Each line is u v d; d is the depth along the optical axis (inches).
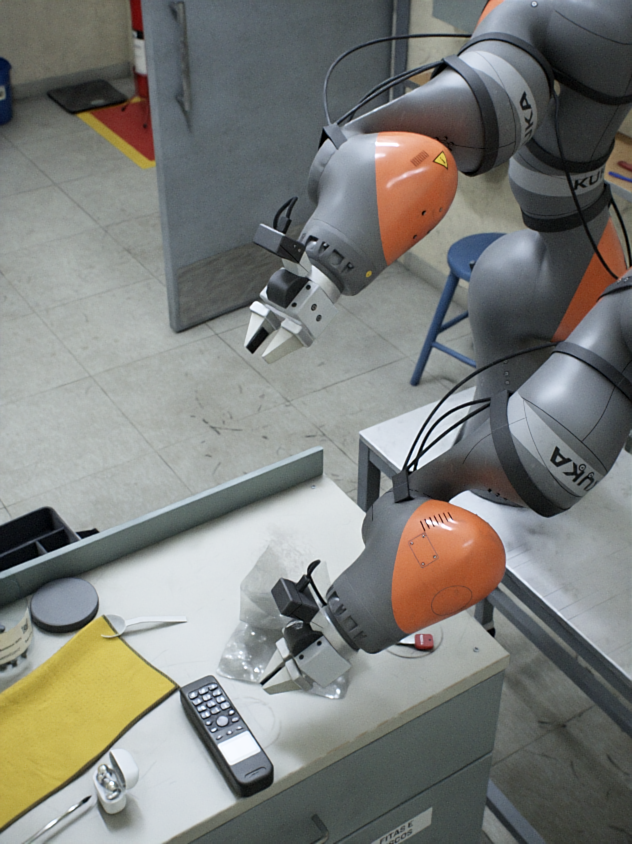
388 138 51.77
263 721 54.50
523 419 48.90
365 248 51.04
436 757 59.16
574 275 66.66
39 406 136.17
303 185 150.42
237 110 137.88
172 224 139.89
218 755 51.89
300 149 147.12
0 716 54.22
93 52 216.88
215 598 60.94
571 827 91.10
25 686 55.15
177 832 49.78
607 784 94.29
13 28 206.37
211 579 62.08
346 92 147.44
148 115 207.58
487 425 50.43
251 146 141.84
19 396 137.80
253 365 143.21
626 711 90.18
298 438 131.27
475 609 103.44
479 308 70.87
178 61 129.47
